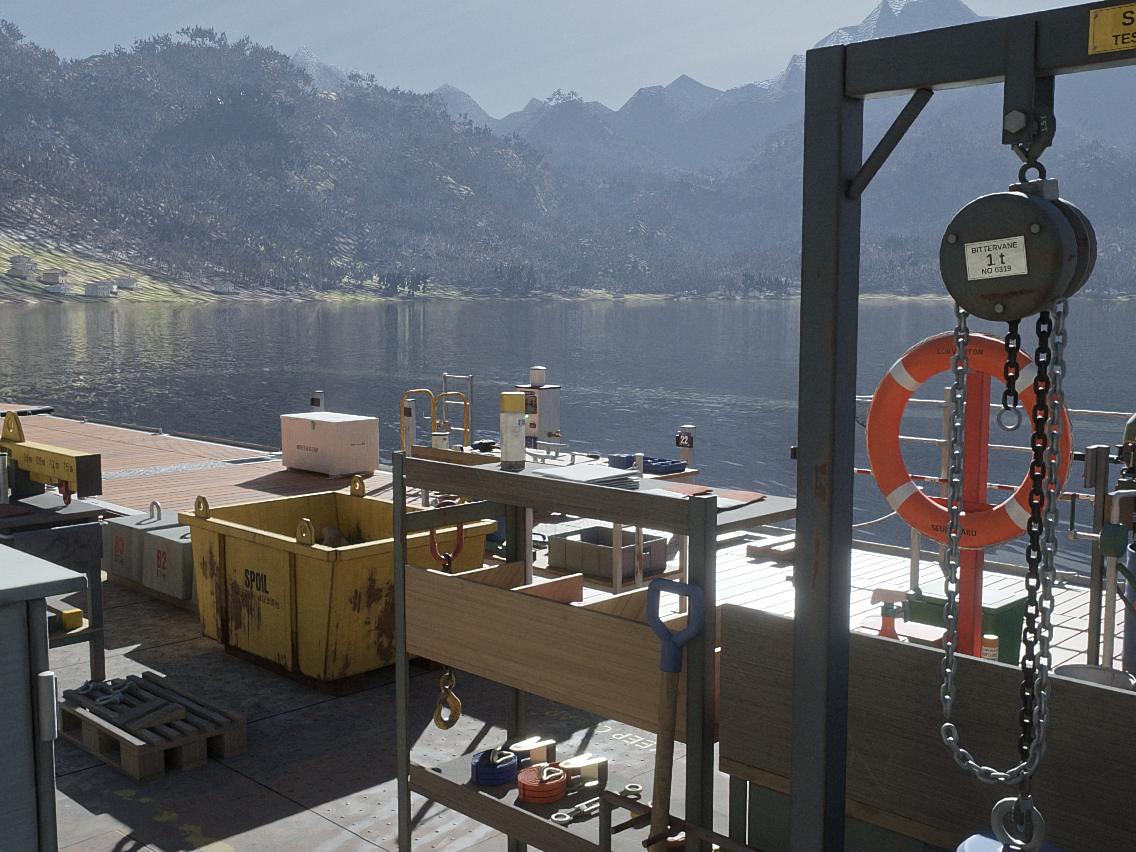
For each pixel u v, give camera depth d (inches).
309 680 213.01
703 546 91.03
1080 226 57.97
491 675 109.92
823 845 68.51
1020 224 56.17
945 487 308.50
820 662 67.60
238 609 221.17
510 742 130.76
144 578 274.63
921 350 157.96
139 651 234.75
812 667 68.01
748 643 88.76
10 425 232.32
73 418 686.75
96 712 185.26
